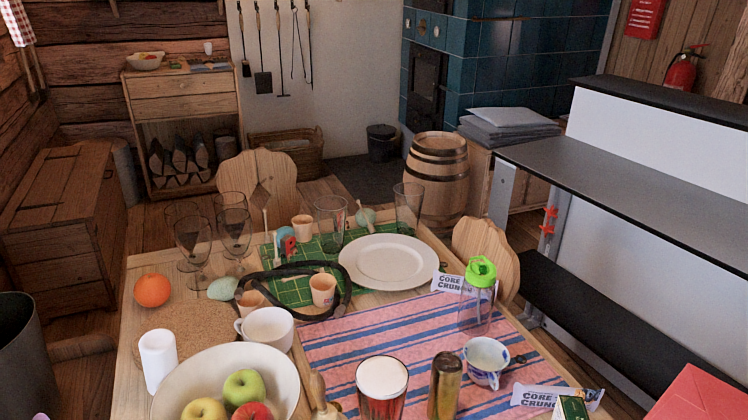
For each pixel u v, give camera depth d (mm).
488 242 1221
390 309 1103
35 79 2756
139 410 853
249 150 1651
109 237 2269
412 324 1059
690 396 395
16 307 1161
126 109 3219
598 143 1699
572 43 3087
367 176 3606
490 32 2826
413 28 3353
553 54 3072
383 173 3660
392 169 3731
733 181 1343
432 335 1029
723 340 1467
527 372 940
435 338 1021
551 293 1769
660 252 1583
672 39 2821
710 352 1511
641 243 1637
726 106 1398
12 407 1048
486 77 2960
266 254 1295
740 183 1329
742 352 1426
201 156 3176
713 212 1274
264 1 3187
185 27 3128
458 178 2624
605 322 1632
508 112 2909
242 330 935
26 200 2069
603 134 1673
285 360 847
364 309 1101
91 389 1258
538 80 3122
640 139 1557
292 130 3639
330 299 1102
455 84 2959
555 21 2961
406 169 2724
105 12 2930
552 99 3239
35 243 1925
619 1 3071
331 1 3349
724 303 1440
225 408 847
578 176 1469
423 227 1446
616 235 1718
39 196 2104
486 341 933
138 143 2949
